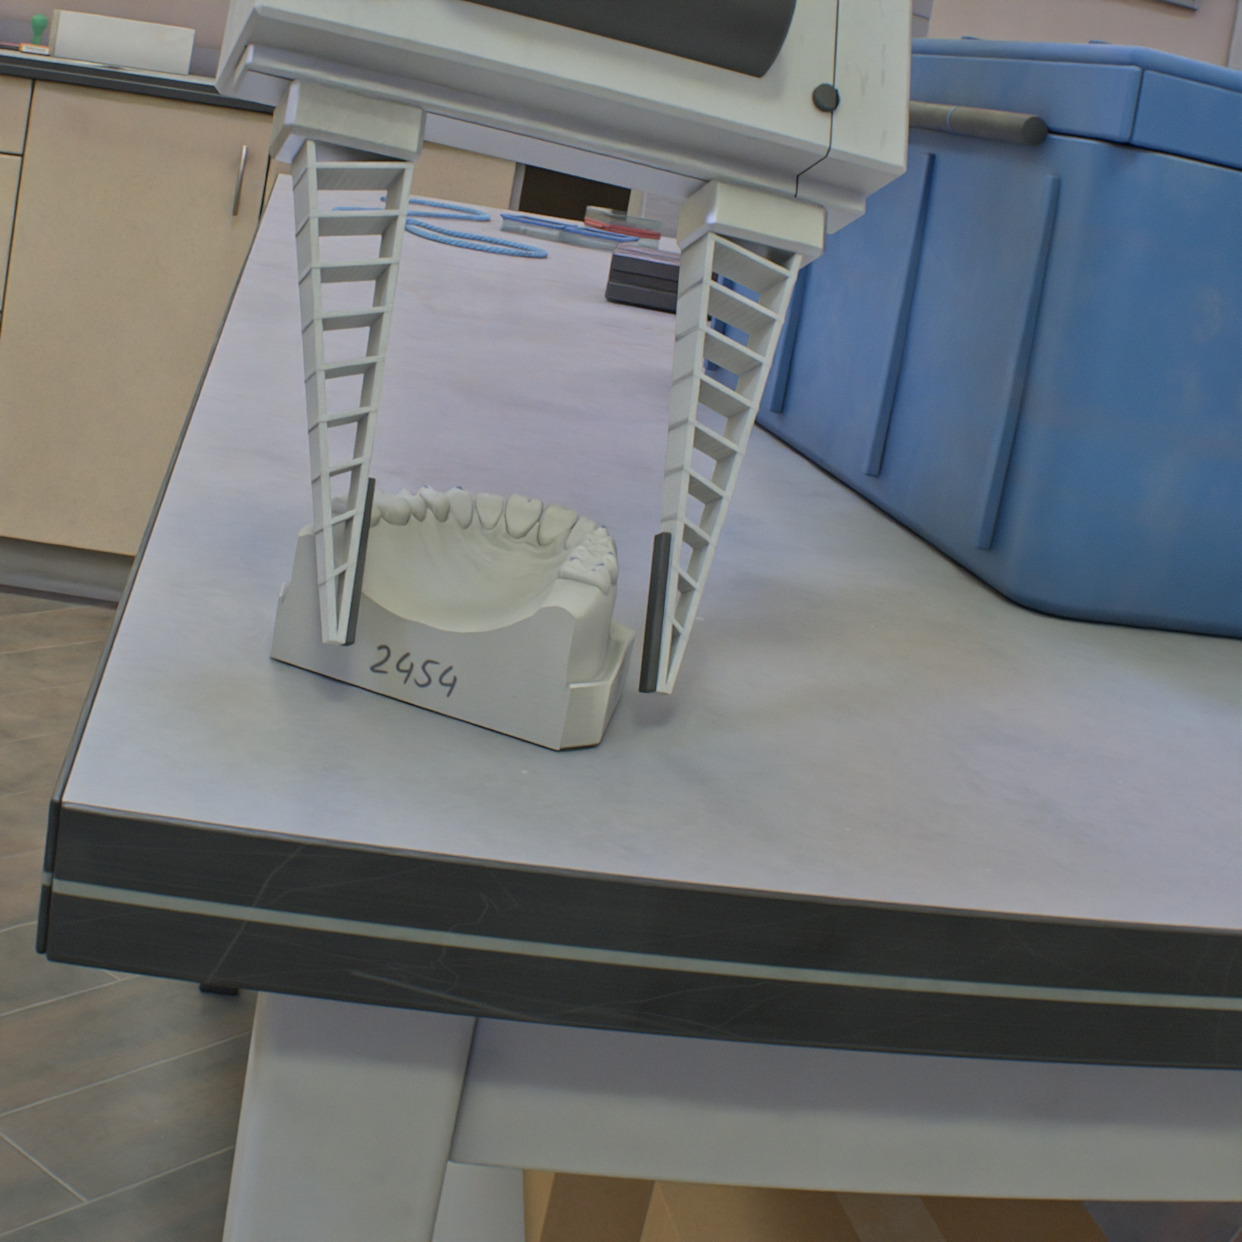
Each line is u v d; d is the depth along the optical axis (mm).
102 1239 1473
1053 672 465
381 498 384
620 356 920
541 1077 356
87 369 3082
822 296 709
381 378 359
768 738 378
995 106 569
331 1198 349
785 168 391
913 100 636
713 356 391
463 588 388
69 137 3002
